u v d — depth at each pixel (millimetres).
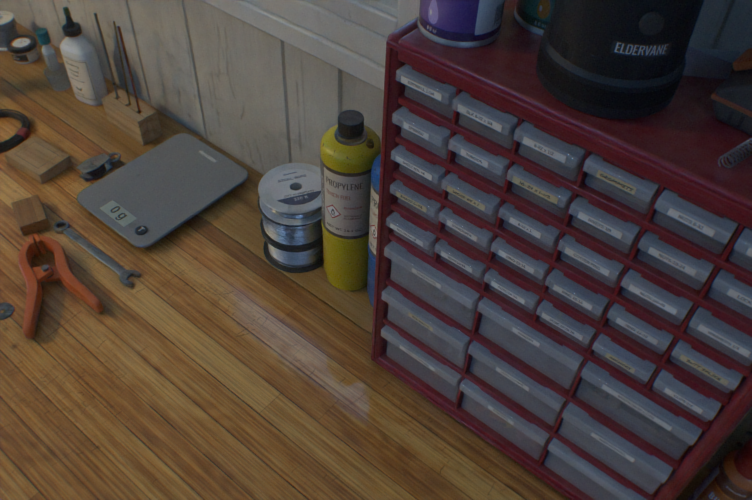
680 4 439
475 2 530
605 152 497
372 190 814
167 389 866
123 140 1190
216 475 793
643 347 591
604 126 495
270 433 831
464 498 786
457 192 610
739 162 467
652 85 478
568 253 569
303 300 970
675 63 478
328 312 957
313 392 871
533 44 566
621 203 524
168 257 1014
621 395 623
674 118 505
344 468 805
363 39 808
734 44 558
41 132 1197
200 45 1056
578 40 473
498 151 566
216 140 1187
